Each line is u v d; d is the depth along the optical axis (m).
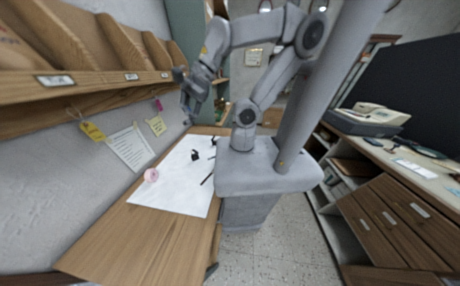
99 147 0.339
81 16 0.258
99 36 0.299
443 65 0.698
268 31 0.197
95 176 0.335
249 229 0.891
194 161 0.589
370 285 0.568
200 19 0.535
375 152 0.659
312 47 0.209
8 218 0.196
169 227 0.334
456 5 1.271
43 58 0.215
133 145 0.456
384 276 0.516
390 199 0.534
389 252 0.511
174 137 0.754
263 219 0.867
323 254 0.876
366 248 0.609
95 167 0.333
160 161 0.584
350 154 0.983
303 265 0.824
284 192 0.377
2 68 0.162
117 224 0.333
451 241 0.356
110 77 0.267
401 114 0.722
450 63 0.670
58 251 0.264
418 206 0.440
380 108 0.854
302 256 0.869
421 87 0.794
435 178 0.486
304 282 0.750
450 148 0.649
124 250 0.283
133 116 0.444
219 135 0.830
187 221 0.351
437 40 0.728
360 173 0.847
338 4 1.445
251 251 0.898
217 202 0.408
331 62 0.140
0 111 0.174
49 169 0.243
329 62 0.142
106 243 0.293
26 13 0.178
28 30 0.193
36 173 0.225
